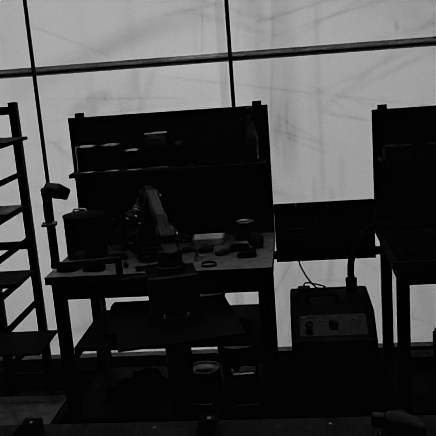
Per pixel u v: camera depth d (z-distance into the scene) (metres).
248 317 3.558
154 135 3.544
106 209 3.752
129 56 3.947
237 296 4.202
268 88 3.920
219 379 3.442
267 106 3.578
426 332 4.144
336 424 1.691
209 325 2.945
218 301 3.224
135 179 3.703
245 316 3.574
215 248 3.469
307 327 3.263
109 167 3.568
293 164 4.000
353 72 3.861
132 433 1.721
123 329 2.974
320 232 3.679
